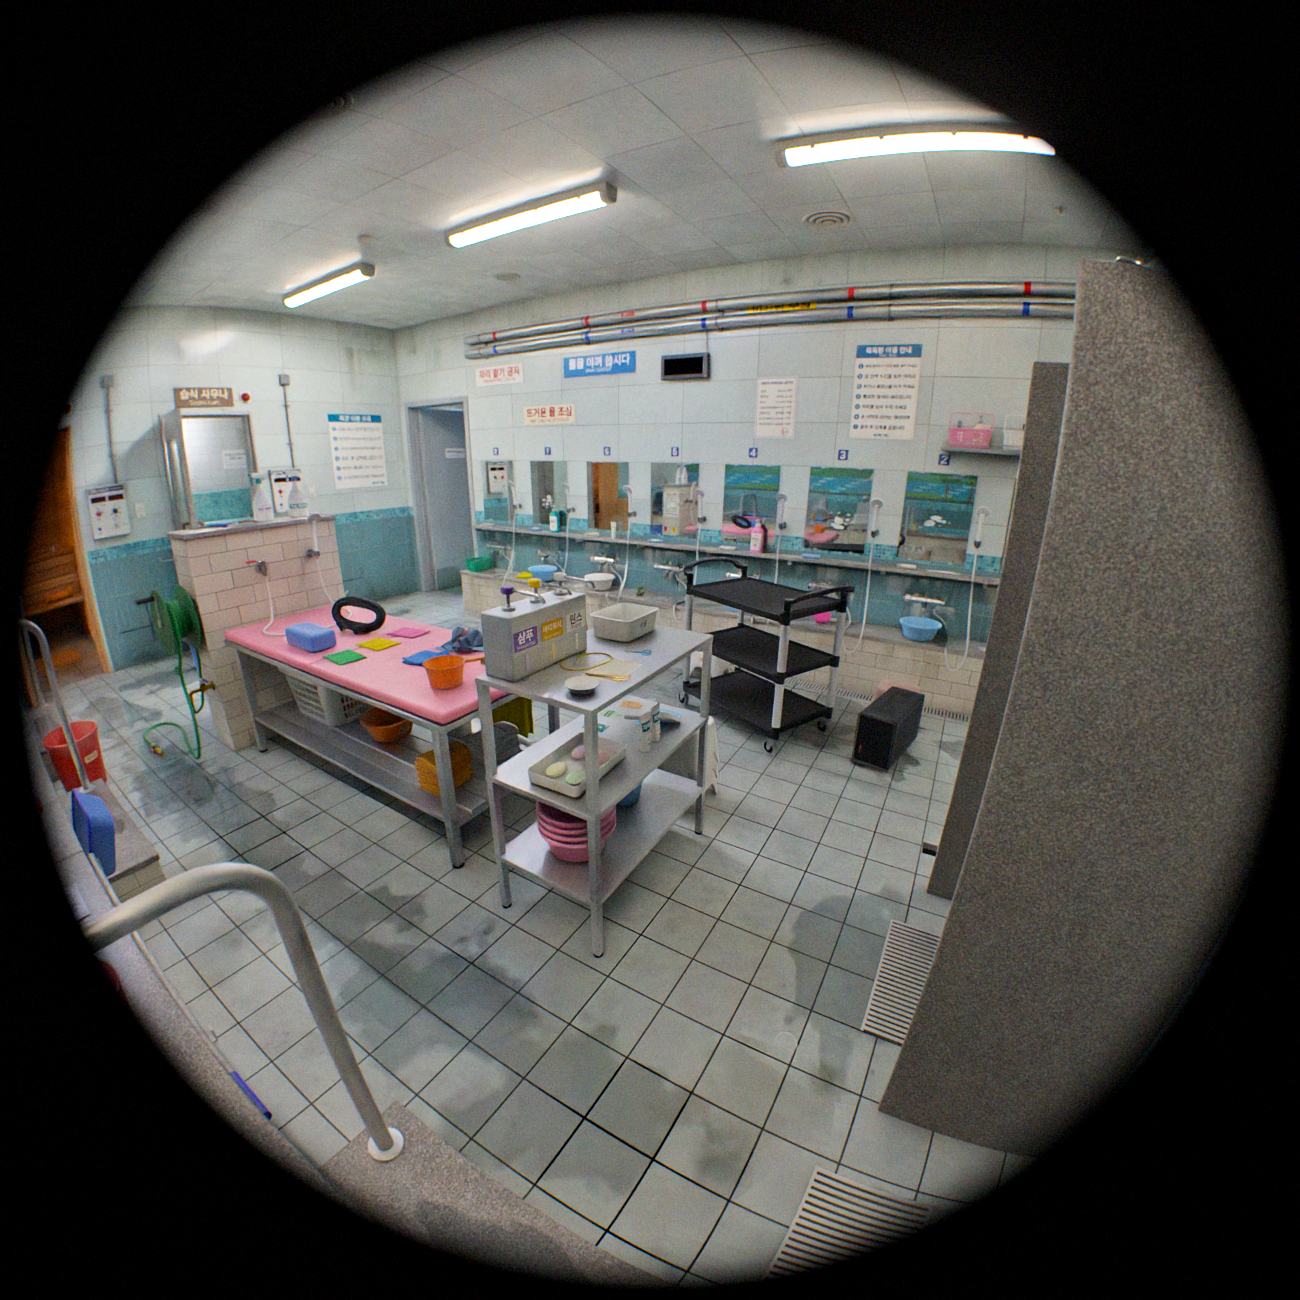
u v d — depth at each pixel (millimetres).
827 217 2806
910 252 3170
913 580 3747
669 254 3552
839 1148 1186
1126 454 705
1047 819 897
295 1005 1502
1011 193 2246
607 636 2015
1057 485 764
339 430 5283
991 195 2315
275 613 2984
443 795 2025
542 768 1790
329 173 2177
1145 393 669
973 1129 1137
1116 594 761
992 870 970
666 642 1999
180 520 4081
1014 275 2927
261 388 4546
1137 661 768
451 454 6326
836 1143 1199
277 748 2956
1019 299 2956
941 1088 1153
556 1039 1477
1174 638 732
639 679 1661
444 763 1979
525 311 4691
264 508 2907
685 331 4048
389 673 2203
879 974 1684
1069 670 822
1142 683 771
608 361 4430
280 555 2950
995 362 3129
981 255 2980
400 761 2471
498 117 1891
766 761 2954
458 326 5110
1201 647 714
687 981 1676
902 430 3512
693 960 1754
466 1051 1424
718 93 1749
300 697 2822
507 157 2232
